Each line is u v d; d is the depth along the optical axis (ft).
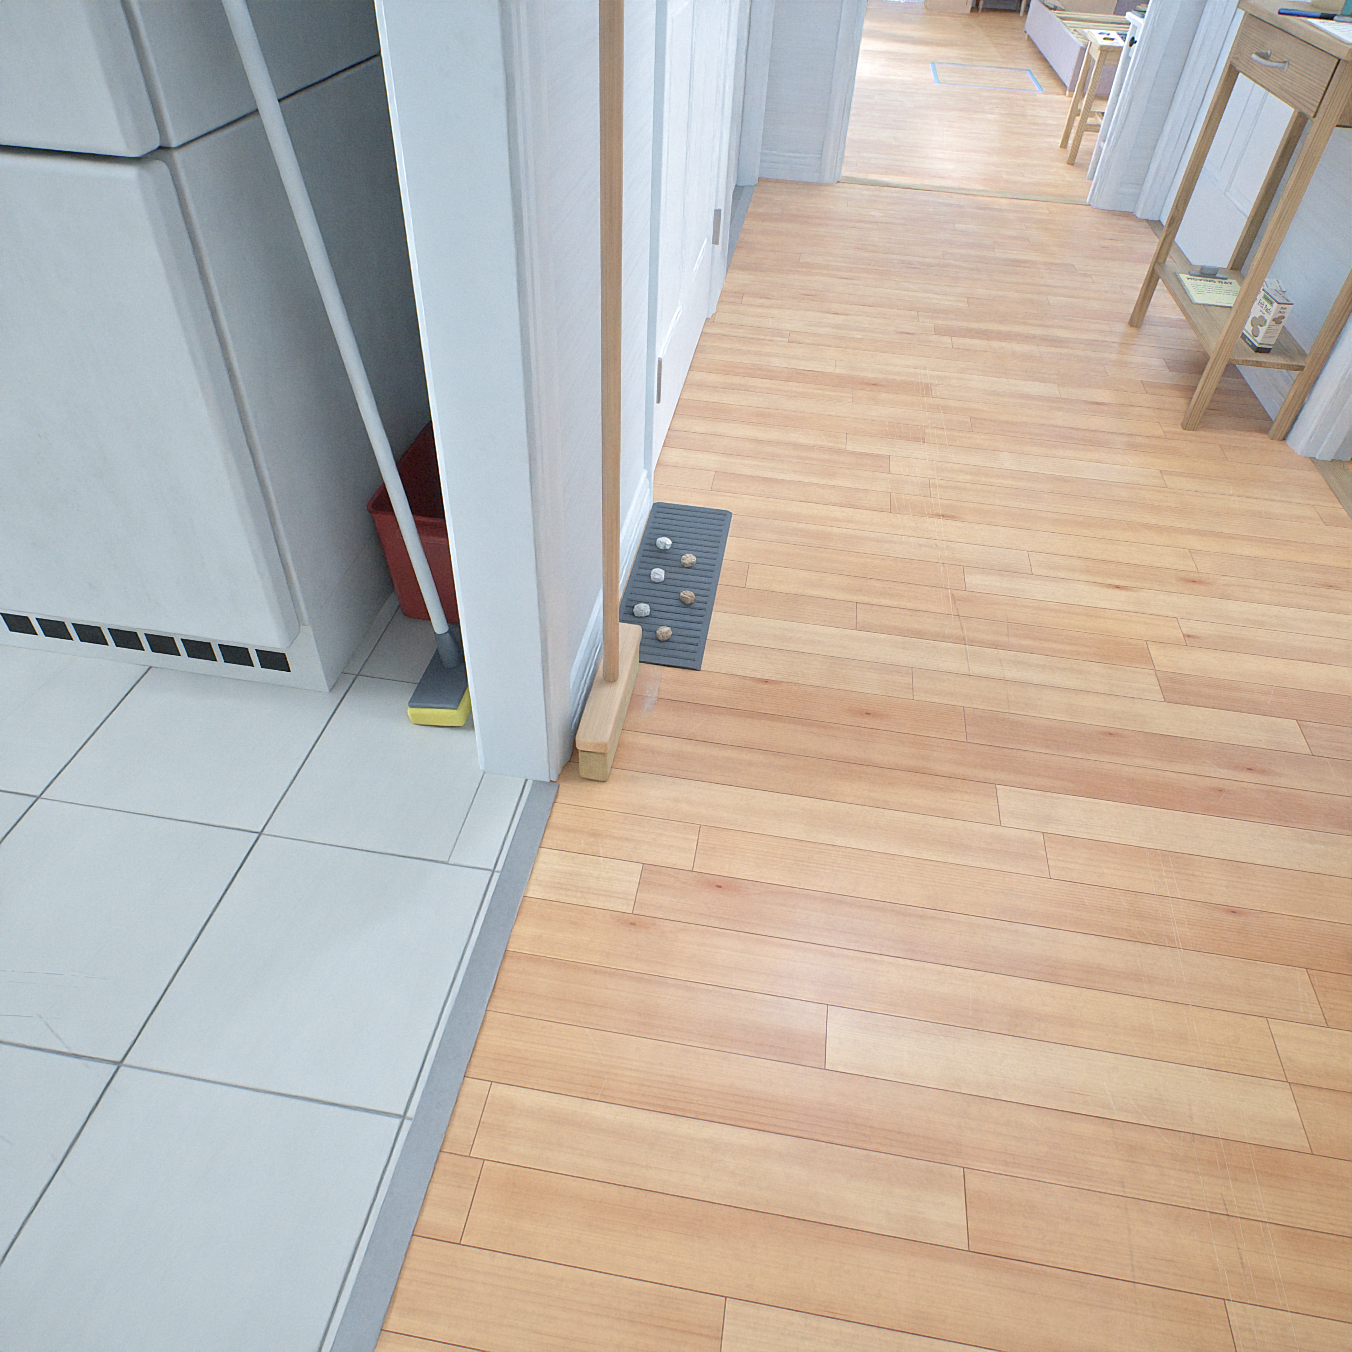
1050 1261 3.143
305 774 4.562
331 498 4.675
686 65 5.730
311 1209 3.163
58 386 3.672
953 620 5.669
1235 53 7.605
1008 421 7.617
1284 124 8.891
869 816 4.521
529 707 4.261
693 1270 3.079
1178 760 4.886
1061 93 17.436
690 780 4.640
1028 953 4.005
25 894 4.006
